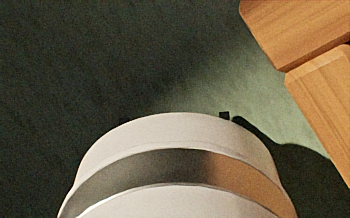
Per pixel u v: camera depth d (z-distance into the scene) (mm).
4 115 360
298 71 214
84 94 313
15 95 346
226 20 247
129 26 277
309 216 265
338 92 207
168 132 212
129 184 163
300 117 247
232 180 165
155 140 208
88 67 303
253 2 211
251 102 257
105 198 162
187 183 159
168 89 280
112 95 302
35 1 305
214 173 166
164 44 270
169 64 274
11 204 396
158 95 285
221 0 245
